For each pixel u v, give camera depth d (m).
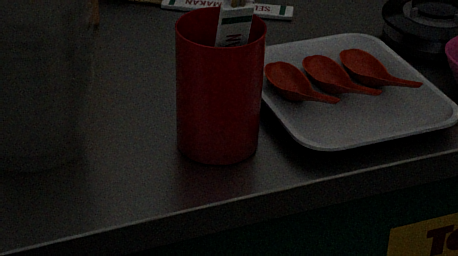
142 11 1.136
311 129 0.906
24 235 0.759
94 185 0.820
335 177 0.846
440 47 1.030
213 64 0.792
